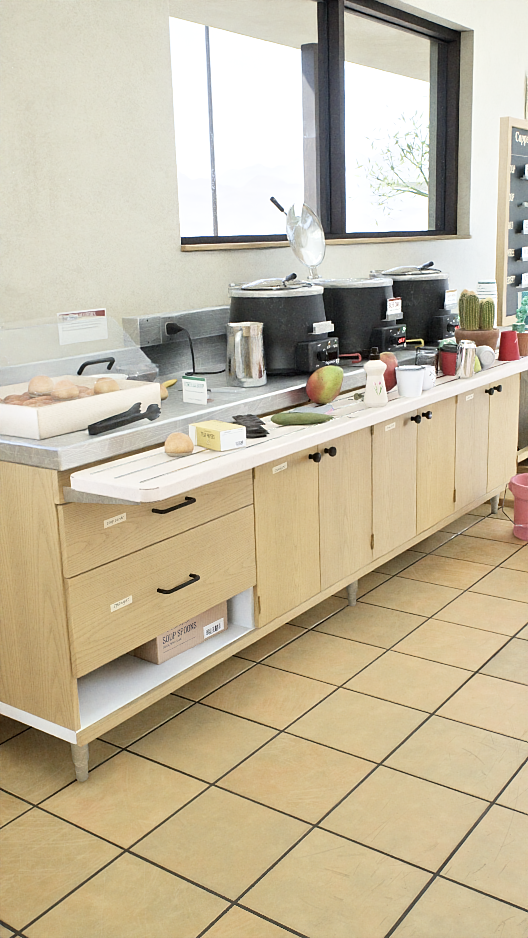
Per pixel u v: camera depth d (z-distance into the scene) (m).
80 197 2.767
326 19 3.923
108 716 2.323
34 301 2.674
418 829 2.135
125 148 2.892
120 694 2.428
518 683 2.812
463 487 3.952
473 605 3.406
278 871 2.008
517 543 4.065
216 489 2.555
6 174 2.543
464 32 4.812
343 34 3.939
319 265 3.534
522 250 4.490
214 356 3.305
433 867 2.006
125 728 2.621
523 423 5.284
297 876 1.991
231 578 2.662
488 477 4.170
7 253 2.577
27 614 2.255
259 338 2.779
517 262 4.520
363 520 3.264
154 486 1.939
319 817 2.191
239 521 2.660
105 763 2.448
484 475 4.128
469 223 5.021
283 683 2.856
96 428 2.168
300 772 2.377
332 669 2.937
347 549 3.195
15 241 2.594
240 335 2.718
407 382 2.894
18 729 2.633
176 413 2.410
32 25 2.554
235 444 2.252
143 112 2.936
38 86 2.595
